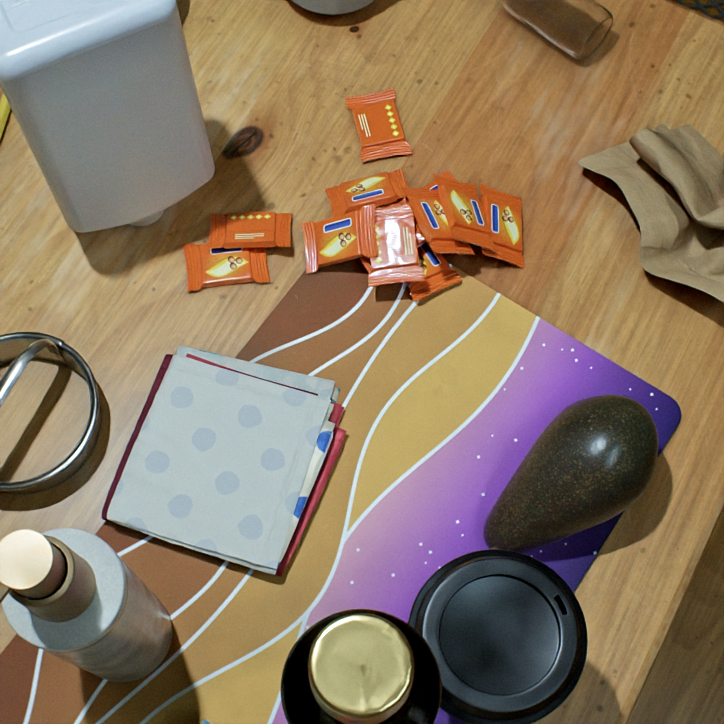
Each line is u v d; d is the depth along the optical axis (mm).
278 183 752
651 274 727
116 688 627
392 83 782
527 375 698
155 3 547
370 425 686
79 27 540
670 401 691
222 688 627
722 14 1722
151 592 597
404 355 703
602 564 656
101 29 543
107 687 627
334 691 347
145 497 651
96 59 555
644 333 711
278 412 671
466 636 525
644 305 719
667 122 771
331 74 785
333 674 349
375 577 651
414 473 674
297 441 664
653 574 654
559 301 720
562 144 764
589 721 623
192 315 716
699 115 773
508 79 784
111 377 700
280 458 660
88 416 690
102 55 555
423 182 752
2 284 724
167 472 657
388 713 354
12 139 765
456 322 711
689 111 774
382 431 684
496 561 536
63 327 712
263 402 673
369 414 688
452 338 707
